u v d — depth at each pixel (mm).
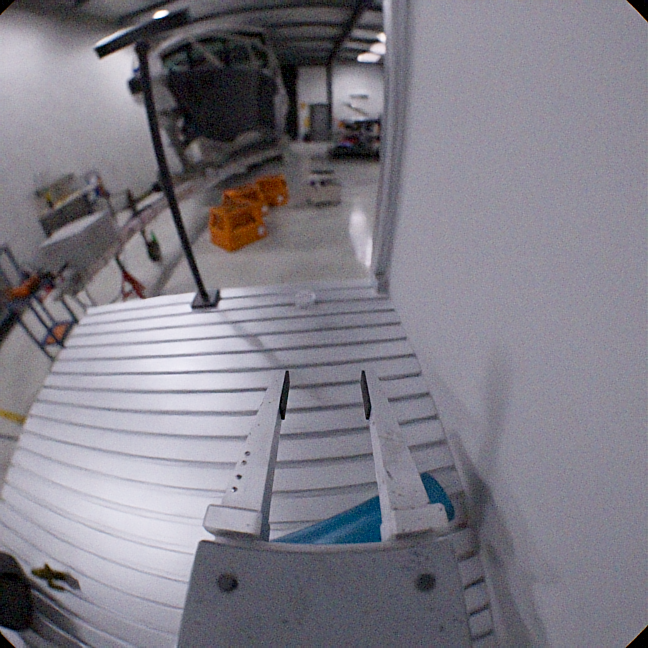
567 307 129
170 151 6321
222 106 2666
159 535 218
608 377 93
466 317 268
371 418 134
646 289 65
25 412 1029
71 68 1695
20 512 170
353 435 332
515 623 93
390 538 75
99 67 2336
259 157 4944
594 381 105
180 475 283
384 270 556
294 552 64
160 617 135
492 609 134
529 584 106
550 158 114
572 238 116
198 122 2601
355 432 347
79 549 168
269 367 423
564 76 68
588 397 109
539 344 159
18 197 1762
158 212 2157
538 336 160
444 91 208
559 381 137
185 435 330
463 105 187
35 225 2219
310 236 2580
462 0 100
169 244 2689
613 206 77
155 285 2056
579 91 64
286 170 5419
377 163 6132
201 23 3587
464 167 223
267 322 497
